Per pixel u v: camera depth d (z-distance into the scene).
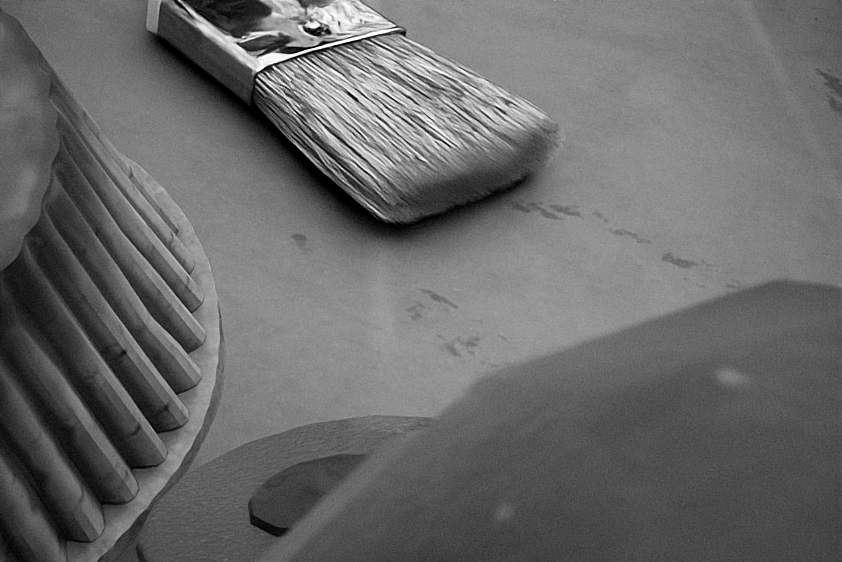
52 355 0.150
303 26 0.309
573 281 0.277
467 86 0.302
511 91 0.331
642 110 0.335
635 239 0.292
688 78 0.352
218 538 0.094
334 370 0.244
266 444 0.106
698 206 0.307
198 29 0.304
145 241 0.167
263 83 0.293
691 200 0.308
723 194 0.312
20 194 0.143
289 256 0.266
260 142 0.294
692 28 0.375
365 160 0.275
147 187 0.178
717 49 0.368
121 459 0.165
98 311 0.153
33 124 0.147
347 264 0.268
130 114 0.293
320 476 0.099
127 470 0.166
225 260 0.262
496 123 0.293
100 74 0.303
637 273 0.283
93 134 0.160
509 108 0.299
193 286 0.179
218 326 0.180
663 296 0.278
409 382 0.245
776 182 0.321
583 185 0.305
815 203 0.317
